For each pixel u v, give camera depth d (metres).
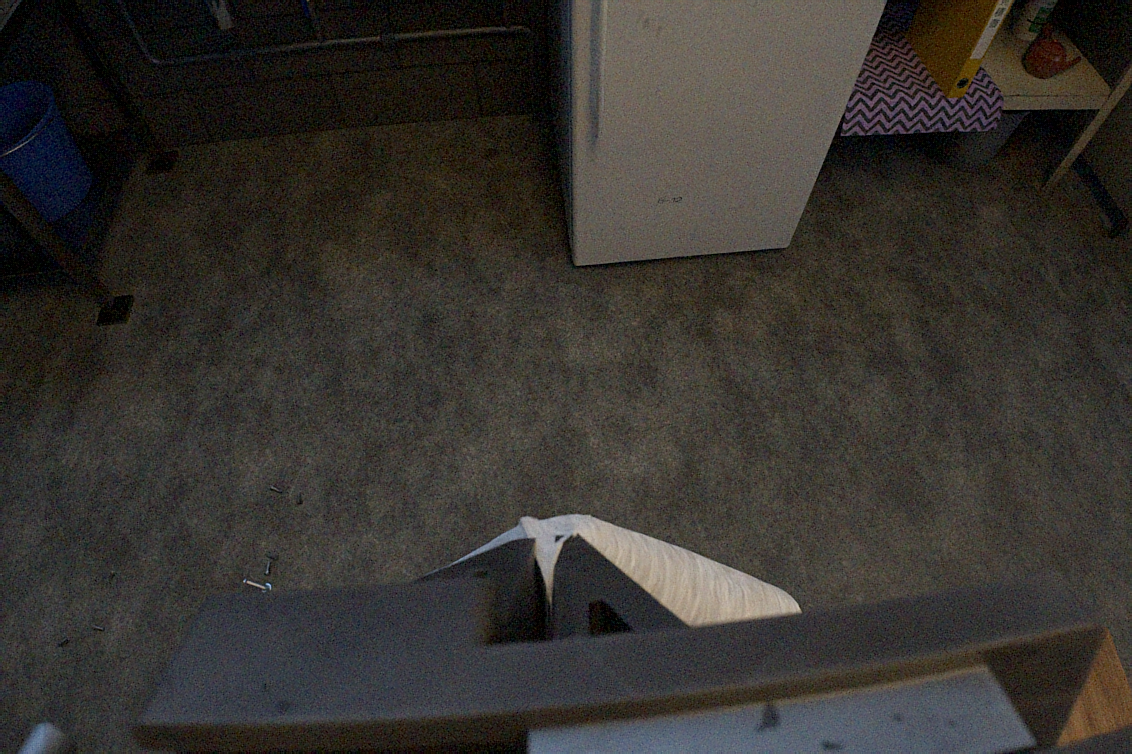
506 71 1.886
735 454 1.445
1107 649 0.478
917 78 1.590
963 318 1.659
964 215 1.854
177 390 1.487
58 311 1.594
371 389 1.506
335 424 1.457
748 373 1.556
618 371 1.549
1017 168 1.973
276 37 1.685
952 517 1.378
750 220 1.591
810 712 0.052
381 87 1.871
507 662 0.056
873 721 0.050
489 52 1.826
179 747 0.052
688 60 1.184
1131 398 1.544
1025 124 2.092
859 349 1.600
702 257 1.740
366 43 1.717
